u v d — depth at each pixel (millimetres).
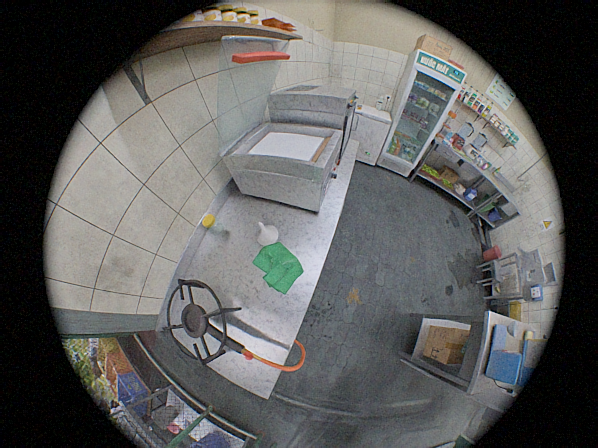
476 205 1427
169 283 458
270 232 571
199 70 177
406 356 868
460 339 549
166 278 451
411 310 1153
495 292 892
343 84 1180
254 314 495
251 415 776
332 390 912
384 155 1621
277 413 806
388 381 891
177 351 1006
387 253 1389
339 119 474
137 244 291
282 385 947
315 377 978
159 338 1036
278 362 425
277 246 585
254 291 528
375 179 1785
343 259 1384
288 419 774
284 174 469
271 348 447
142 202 274
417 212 1579
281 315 494
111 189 153
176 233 465
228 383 925
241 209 670
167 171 324
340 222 1532
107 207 157
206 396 822
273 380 394
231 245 601
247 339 458
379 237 1457
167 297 447
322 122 517
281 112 511
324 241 594
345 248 1424
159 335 1052
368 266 1349
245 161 454
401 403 745
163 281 436
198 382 885
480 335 340
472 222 1526
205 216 552
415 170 1613
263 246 594
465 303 1078
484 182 1177
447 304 1118
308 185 485
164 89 138
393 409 728
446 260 1316
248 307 505
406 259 1354
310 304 1243
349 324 1160
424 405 661
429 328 864
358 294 1257
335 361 1033
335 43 612
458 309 1069
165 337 1054
